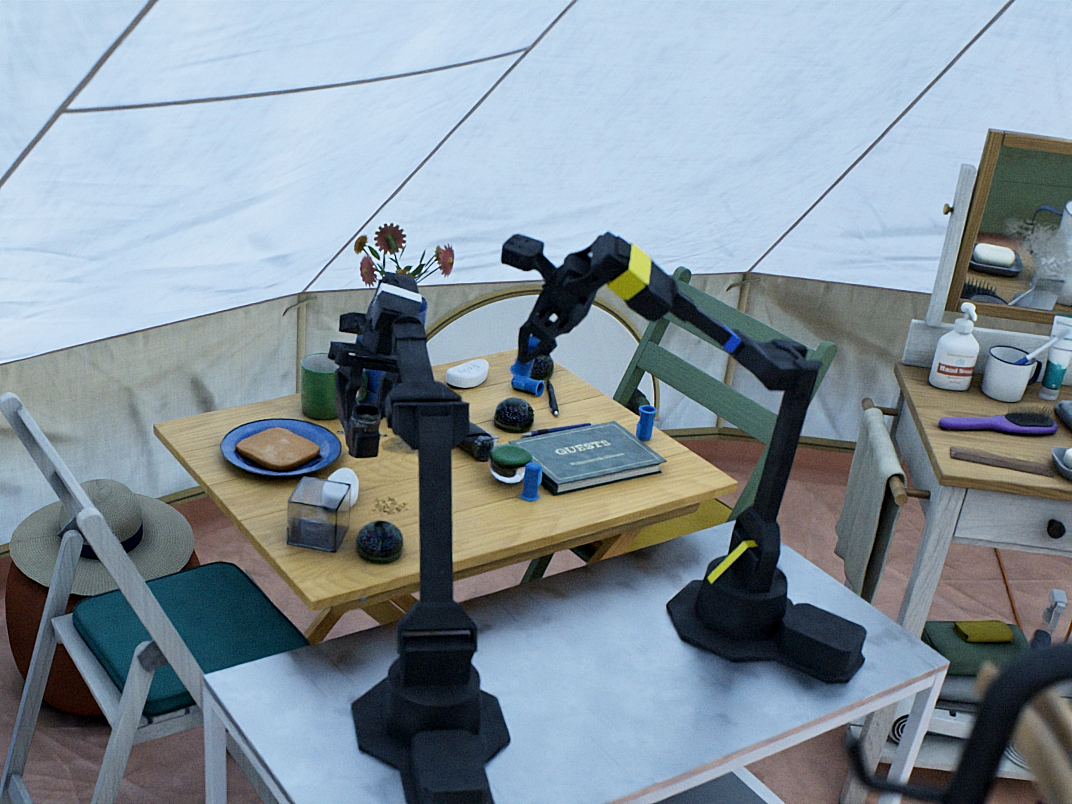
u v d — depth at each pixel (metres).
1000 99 2.273
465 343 3.353
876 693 1.865
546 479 2.174
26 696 2.371
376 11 1.707
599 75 2.170
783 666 1.921
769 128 2.411
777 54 2.112
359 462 2.250
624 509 2.119
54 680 2.674
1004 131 2.171
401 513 2.110
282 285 3.082
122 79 1.684
